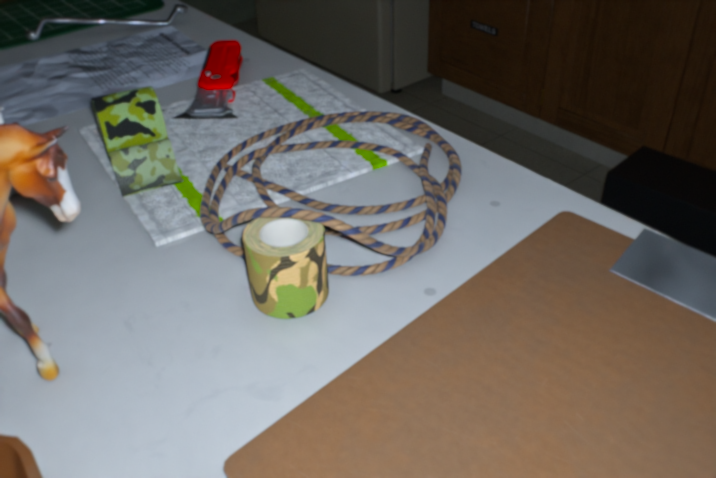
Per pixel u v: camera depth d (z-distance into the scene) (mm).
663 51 1673
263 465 363
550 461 360
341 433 378
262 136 636
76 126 684
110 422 392
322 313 459
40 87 760
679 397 391
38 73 791
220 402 402
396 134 643
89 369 425
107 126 581
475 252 506
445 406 391
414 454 366
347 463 363
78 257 515
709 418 379
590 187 1929
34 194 358
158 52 830
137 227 544
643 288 465
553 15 1865
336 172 592
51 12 951
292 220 457
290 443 374
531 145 2125
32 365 429
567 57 1890
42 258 515
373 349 428
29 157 346
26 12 954
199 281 489
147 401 404
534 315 447
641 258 477
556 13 1855
